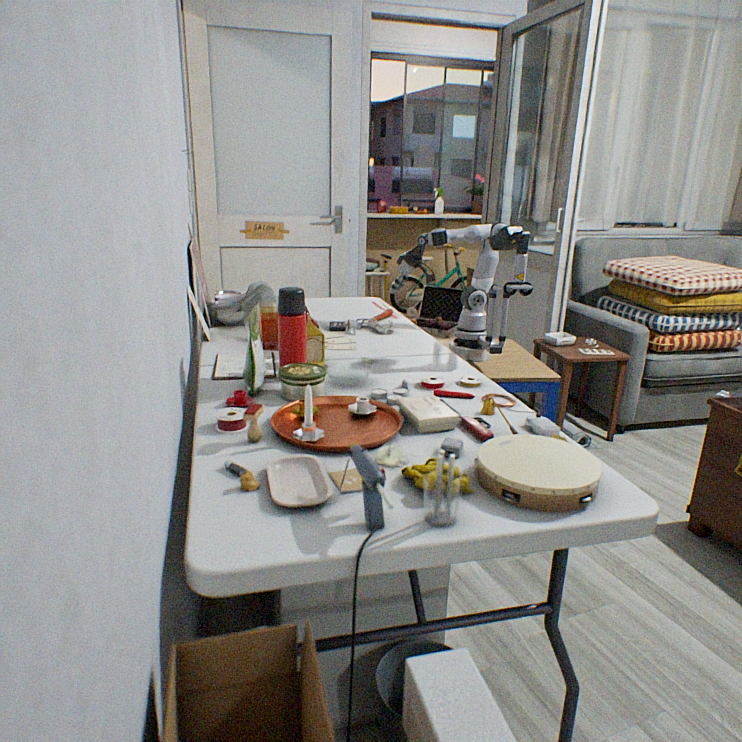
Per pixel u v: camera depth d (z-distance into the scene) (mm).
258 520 870
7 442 264
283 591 1222
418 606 1005
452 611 1761
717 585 1914
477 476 1010
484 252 1952
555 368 3221
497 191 3617
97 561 424
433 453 1100
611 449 2874
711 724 1422
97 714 403
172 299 1209
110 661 450
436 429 1195
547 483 914
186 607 1148
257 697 722
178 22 2195
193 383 1832
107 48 595
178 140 1781
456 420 1199
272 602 896
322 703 601
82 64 471
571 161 2896
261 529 848
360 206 3550
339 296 3530
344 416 1257
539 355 3090
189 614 1212
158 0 1325
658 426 3167
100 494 444
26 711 271
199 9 2927
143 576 631
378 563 813
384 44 5164
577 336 3304
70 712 340
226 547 806
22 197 304
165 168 1228
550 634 1071
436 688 711
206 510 893
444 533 851
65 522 348
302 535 837
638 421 3057
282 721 744
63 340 365
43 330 325
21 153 306
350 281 3674
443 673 733
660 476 2620
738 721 1432
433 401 1269
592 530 893
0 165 275
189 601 1228
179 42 2216
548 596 1052
